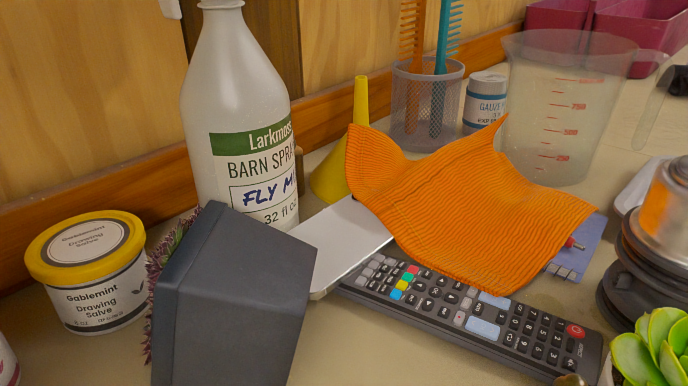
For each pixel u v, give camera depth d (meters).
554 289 0.356
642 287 0.302
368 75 0.617
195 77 0.320
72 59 0.349
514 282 0.345
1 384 0.271
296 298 0.256
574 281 0.361
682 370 0.174
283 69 0.511
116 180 0.390
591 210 0.423
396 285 0.335
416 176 0.406
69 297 0.300
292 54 0.513
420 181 0.405
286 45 0.502
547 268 0.372
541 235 0.379
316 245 0.371
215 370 0.264
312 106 0.543
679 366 0.174
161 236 0.422
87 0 0.343
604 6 0.846
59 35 0.337
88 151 0.381
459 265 0.358
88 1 0.343
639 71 0.799
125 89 0.387
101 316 0.313
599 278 0.366
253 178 0.345
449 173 0.424
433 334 0.315
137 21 0.375
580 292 0.353
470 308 0.316
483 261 0.367
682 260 0.269
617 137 0.600
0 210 0.336
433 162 0.422
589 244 0.386
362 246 0.365
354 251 0.361
